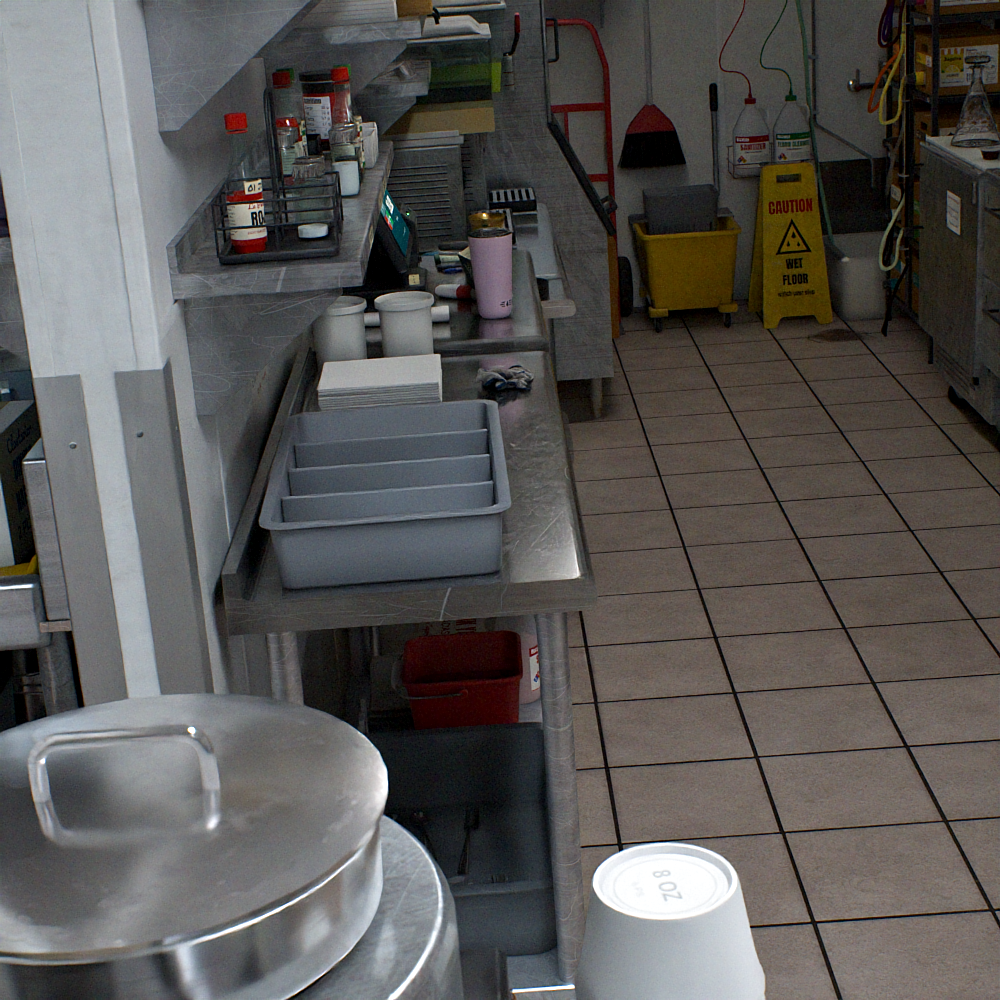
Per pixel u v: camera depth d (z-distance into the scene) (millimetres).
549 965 2544
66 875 771
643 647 4213
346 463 2622
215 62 2139
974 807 3399
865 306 7054
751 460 5493
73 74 1948
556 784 2395
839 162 7373
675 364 6636
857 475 5290
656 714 3870
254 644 2648
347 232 2362
